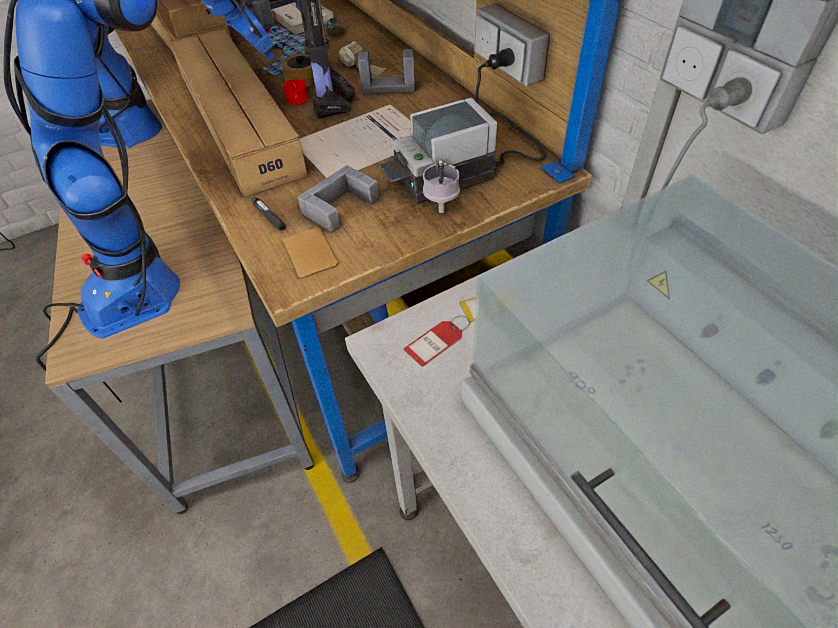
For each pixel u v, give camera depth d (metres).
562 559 0.790
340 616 1.517
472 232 1.216
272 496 1.746
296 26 1.839
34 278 2.415
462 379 0.991
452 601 1.534
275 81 1.653
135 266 1.187
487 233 1.296
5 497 1.778
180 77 1.692
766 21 0.759
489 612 1.513
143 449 1.868
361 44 1.787
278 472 1.797
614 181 1.305
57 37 0.877
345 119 1.503
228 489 1.766
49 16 0.861
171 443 1.878
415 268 1.324
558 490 0.789
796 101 0.820
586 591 0.762
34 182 2.481
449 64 1.602
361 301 1.301
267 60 1.741
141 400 1.993
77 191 0.967
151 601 1.564
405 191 1.293
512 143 1.400
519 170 1.328
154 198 1.540
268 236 1.211
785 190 0.890
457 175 1.175
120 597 1.573
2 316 2.280
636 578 0.694
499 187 1.289
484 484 0.865
